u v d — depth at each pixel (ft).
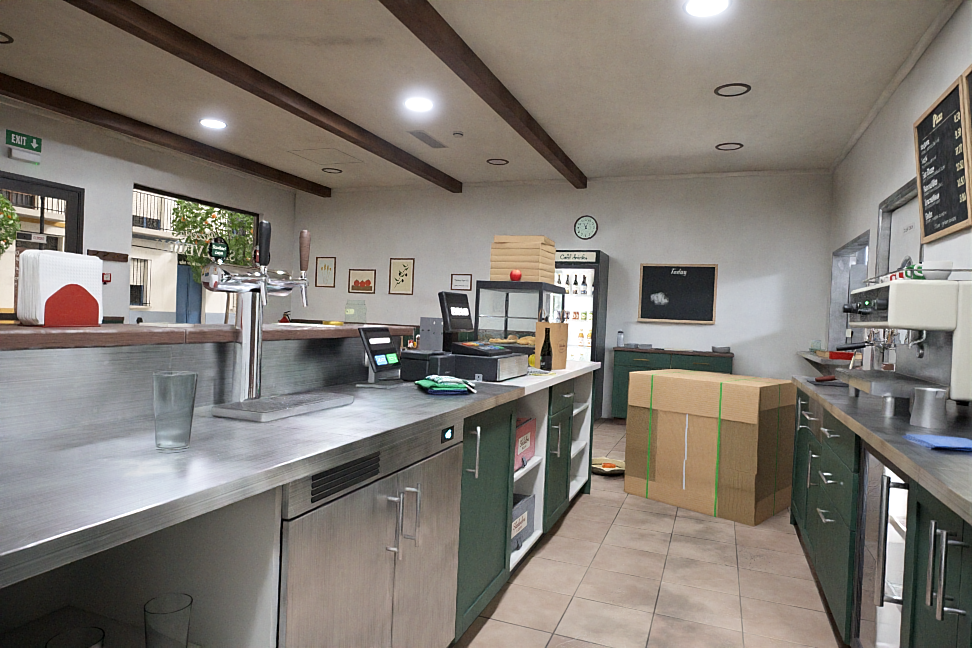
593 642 7.321
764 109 15.679
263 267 5.324
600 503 12.848
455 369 8.753
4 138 17.486
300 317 29.332
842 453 7.453
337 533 4.371
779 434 12.599
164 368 5.136
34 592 4.290
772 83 13.979
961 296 6.510
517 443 8.820
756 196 22.061
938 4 10.321
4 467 3.327
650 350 21.875
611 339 23.948
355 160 22.940
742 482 11.917
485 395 7.121
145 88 16.097
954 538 3.930
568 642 7.296
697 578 9.284
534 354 11.684
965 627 3.698
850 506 6.889
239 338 5.643
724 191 22.452
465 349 8.893
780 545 10.838
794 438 11.944
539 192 25.012
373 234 27.862
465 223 26.207
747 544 10.818
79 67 14.822
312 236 29.080
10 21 12.479
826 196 21.252
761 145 18.816
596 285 22.152
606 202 24.020
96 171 20.084
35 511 2.672
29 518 2.586
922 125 10.766
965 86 8.817
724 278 22.451
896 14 10.705
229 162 22.585
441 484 6.016
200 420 4.883
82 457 3.604
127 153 21.091
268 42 12.950
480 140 19.585
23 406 4.103
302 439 4.347
